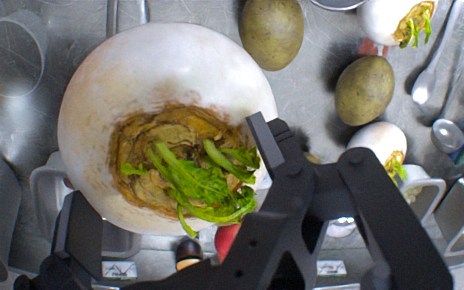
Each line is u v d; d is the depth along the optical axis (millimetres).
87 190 150
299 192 111
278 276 112
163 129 143
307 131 557
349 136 579
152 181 153
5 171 469
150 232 170
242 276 87
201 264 102
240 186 171
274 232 95
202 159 157
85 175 146
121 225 166
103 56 144
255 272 87
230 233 574
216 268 99
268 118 172
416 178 601
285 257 103
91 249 139
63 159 150
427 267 77
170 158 139
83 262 127
